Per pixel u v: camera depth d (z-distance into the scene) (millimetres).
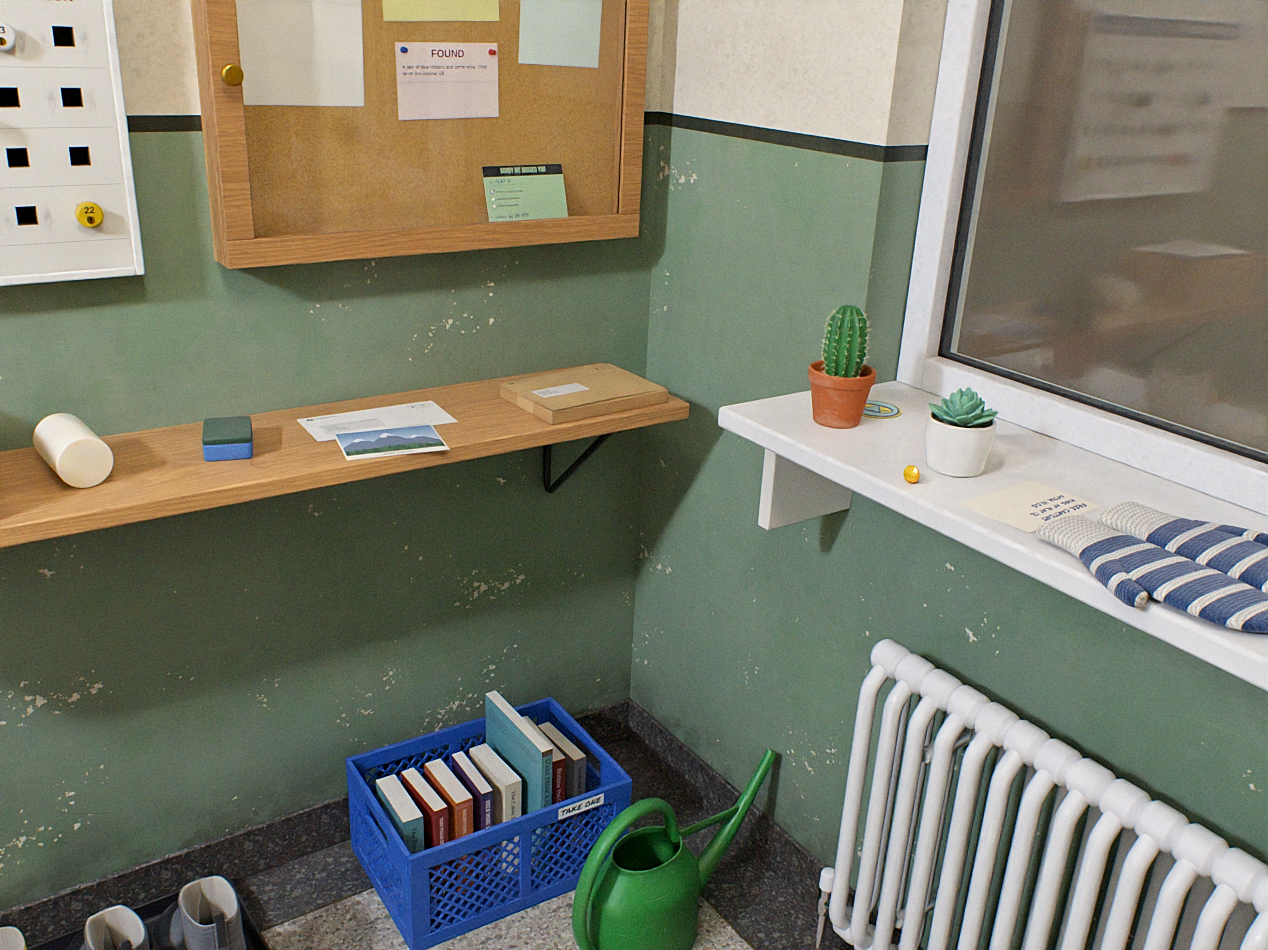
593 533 2222
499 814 2011
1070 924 1343
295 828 2045
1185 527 1213
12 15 1368
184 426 1685
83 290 1556
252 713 1929
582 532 2205
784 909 2007
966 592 1593
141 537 1718
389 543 1968
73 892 1841
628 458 2207
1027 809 1366
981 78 1552
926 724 1501
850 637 1813
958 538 1271
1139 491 1363
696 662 2196
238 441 1561
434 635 2089
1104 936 1310
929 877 1552
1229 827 1324
